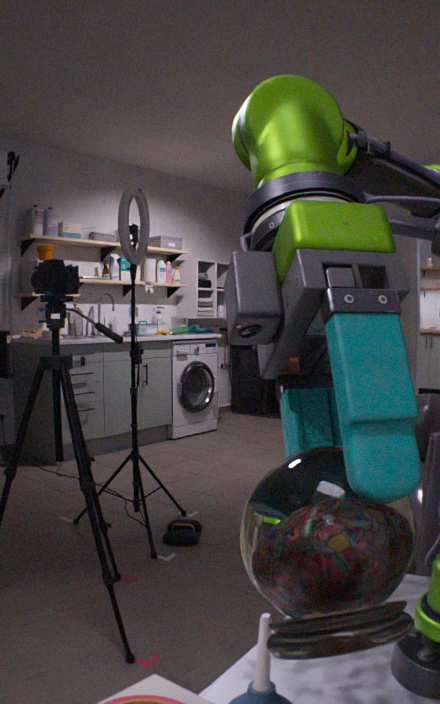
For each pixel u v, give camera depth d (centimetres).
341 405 20.8
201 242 594.8
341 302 21.8
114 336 159.5
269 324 26.3
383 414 20.1
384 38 243.0
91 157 474.8
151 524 281.5
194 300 552.8
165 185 549.2
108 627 174.5
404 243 549.9
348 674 60.7
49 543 247.8
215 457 426.7
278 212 27.2
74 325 410.3
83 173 469.3
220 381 627.2
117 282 479.6
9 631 163.7
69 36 245.5
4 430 418.5
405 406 20.3
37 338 411.2
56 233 432.2
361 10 216.9
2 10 208.3
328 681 59.6
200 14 230.3
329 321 22.1
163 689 39.9
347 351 21.0
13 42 243.7
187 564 232.2
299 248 23.5
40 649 155.0
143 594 202.0
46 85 308.1
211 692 58.4
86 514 292.3
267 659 26.8
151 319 541.2
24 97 323.9
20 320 427.8
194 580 216.1
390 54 261.2
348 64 280.9
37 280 169.3
